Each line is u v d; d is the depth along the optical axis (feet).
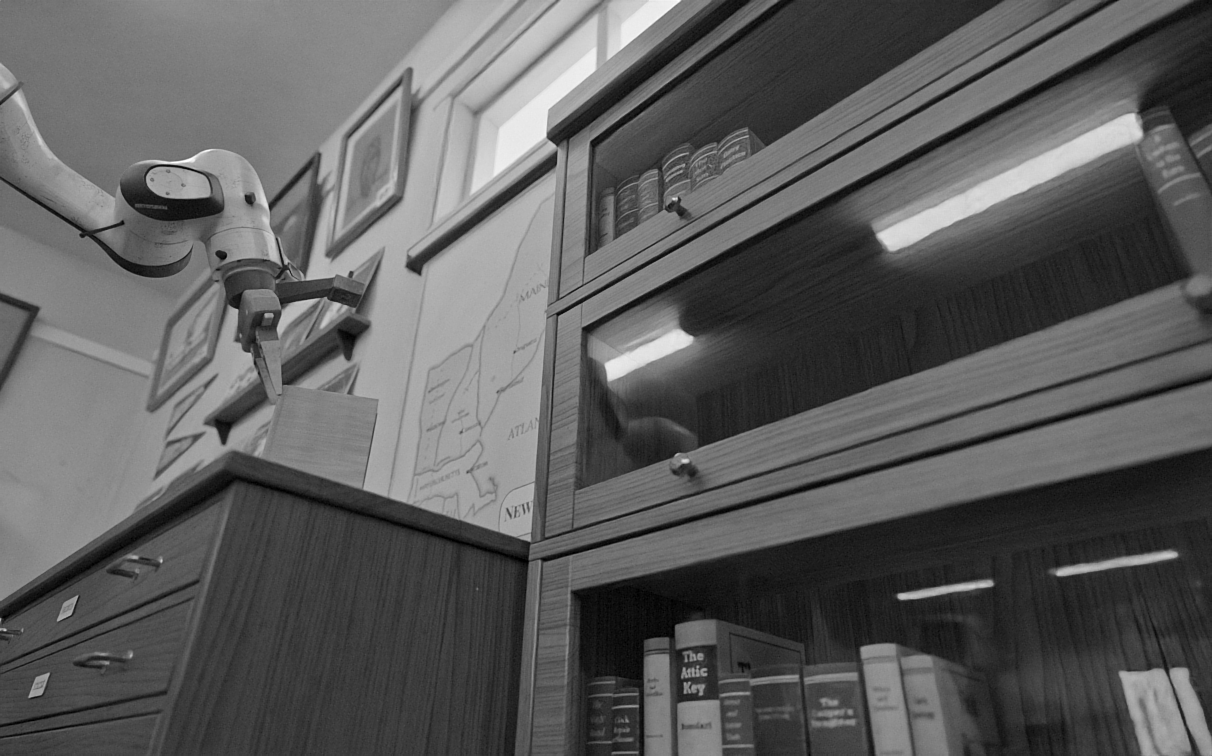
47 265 13.425
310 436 3.030
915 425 1.824
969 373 1.776
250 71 10.210
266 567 2.066
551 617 2.473
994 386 1.722
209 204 3.072
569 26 7.205
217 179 3.155
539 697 2.374
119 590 2.498
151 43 9.855
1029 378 1.674
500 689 2.509
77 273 13.753
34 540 11.978
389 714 2.191
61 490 12.469
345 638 2.167
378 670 2.210
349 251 8.572
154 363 14.160
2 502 11.833
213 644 1.904
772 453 2.093
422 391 5.796
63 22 9.608
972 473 1.684
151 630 2.111
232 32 9.691
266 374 3.182
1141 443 1.474
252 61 10.070
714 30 3.101
